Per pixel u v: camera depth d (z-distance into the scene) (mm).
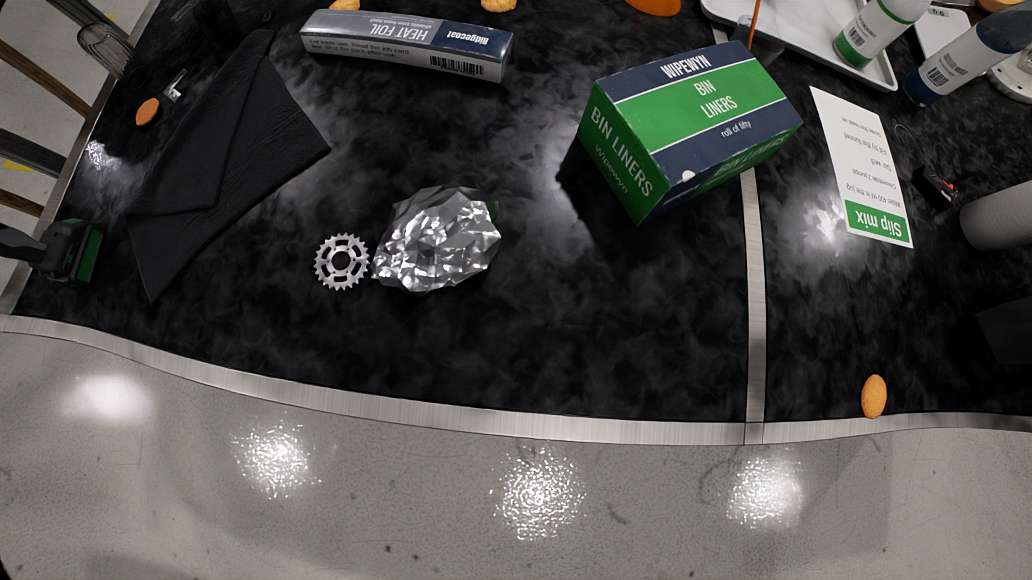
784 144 641
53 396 1169
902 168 669
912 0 552
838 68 700
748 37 609
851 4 785
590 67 642
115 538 1076
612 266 570
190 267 532
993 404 564
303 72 614
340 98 604
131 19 1621
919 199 656
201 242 536
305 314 531
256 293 532
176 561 1082
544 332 546
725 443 527
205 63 616
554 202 585
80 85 1505
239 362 510
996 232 597
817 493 1300
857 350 569
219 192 556
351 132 592
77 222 476
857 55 678
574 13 670
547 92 625
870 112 694
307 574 1145
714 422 534
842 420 542
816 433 536
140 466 1151
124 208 544
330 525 1197
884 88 701
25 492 1088
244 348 515
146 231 533
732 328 562
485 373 530
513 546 1225
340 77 613
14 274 501
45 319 489
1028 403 569
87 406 1174
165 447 1186
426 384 523
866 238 616
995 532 1289
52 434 1138
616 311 557
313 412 1276
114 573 1050
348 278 541
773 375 551
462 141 597
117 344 493
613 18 674
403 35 573
